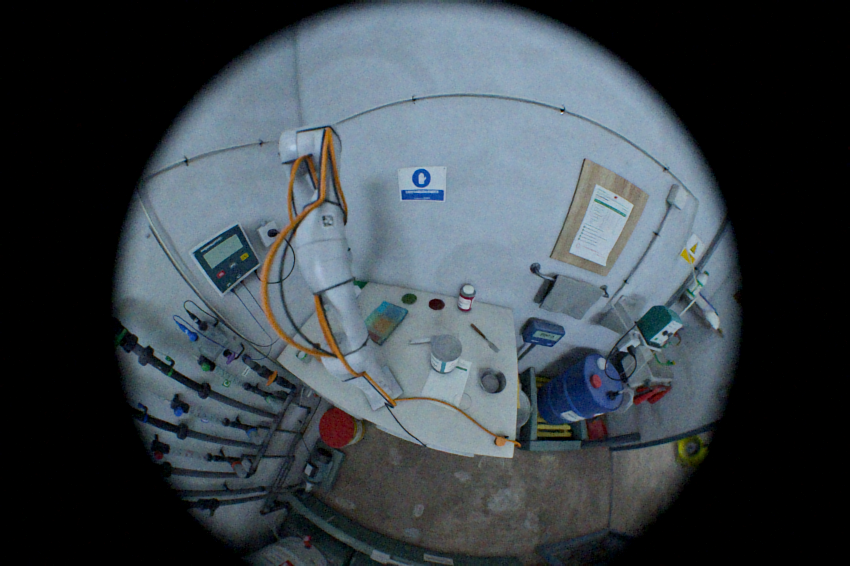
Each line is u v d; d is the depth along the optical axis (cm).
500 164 37.2
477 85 18.8
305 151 13.3
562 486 51.7
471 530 42.4
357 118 32.3
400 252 76.7
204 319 23.1
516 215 48.1
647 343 28.7
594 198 29.8
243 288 38.6
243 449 28.5
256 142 20.0
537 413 95.4
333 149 14.3
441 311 79.2
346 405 46.3
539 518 38.1
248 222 33.6
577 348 84.2
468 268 72.1
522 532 33.2
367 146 41.3
